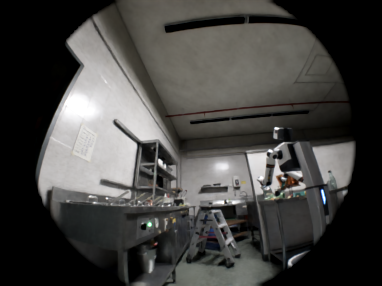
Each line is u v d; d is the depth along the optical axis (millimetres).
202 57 2614
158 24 2026
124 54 1986
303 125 5124
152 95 3092
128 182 1855
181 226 2158
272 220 1905
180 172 5287
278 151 1360
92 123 1318
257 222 2020
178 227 1971
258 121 4785
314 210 979
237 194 4728
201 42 2342
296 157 1251
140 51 2427
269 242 1731
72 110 1087
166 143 3823
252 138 5554
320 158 2180
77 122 1136
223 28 2122
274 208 1973
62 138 977
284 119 4709
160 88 3290
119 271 579
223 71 2923
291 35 2149
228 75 3021
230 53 2545
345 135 4899
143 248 1396
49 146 858
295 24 1871
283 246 1287
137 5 1724
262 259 1762
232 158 5304
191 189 4999
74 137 1094
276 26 2036
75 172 1067
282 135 1469
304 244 1671
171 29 2036
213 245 2791
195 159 5474
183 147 5722
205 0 1732
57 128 937
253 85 3296
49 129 862
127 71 2065
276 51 2475
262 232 1856
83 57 1199
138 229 781
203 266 1747
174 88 3311
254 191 2121
